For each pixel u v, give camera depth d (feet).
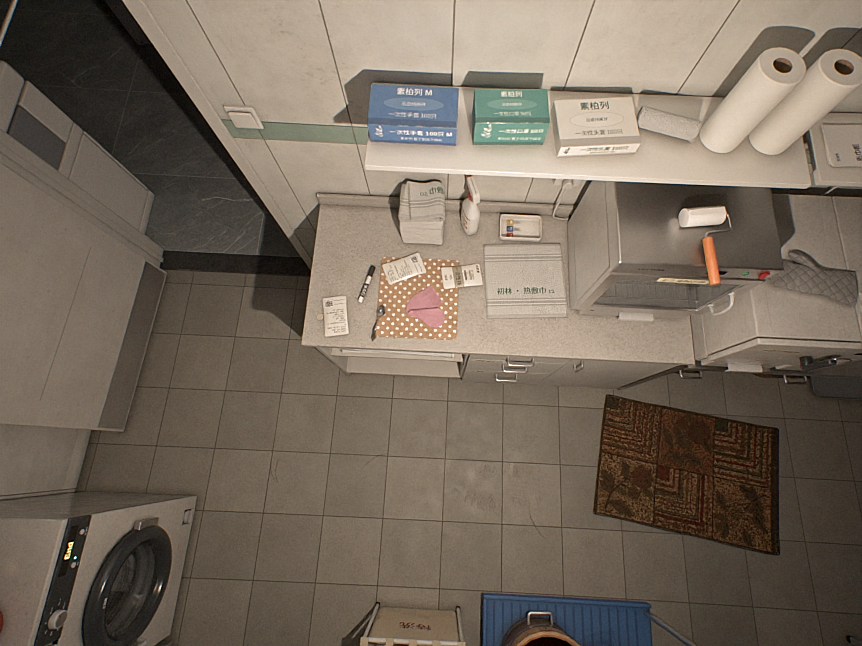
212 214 8.906
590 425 7.874
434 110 3.627
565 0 3.201
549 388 8.043
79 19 10.166
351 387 8.008
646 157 3.777
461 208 5.796
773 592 7.207
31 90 6.339
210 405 7.896
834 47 3.481
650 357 5.363
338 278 5.592
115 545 5.653
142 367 8.065
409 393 7.990
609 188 4.320
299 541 7.321
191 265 8.600
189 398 7.925
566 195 5.521
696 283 4.313
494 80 3.894
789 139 3.599
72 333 6.530
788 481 7.664
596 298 4.837
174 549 6.874
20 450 6.492
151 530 6.057
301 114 4.401
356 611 7.060
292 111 4.369
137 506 5.984
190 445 7.710
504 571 7.235
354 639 6.959
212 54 3.787
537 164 3.749
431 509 7.472
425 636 6.037
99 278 6.935
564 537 7.381
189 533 7.275
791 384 8.114
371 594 7.126
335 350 6.613
